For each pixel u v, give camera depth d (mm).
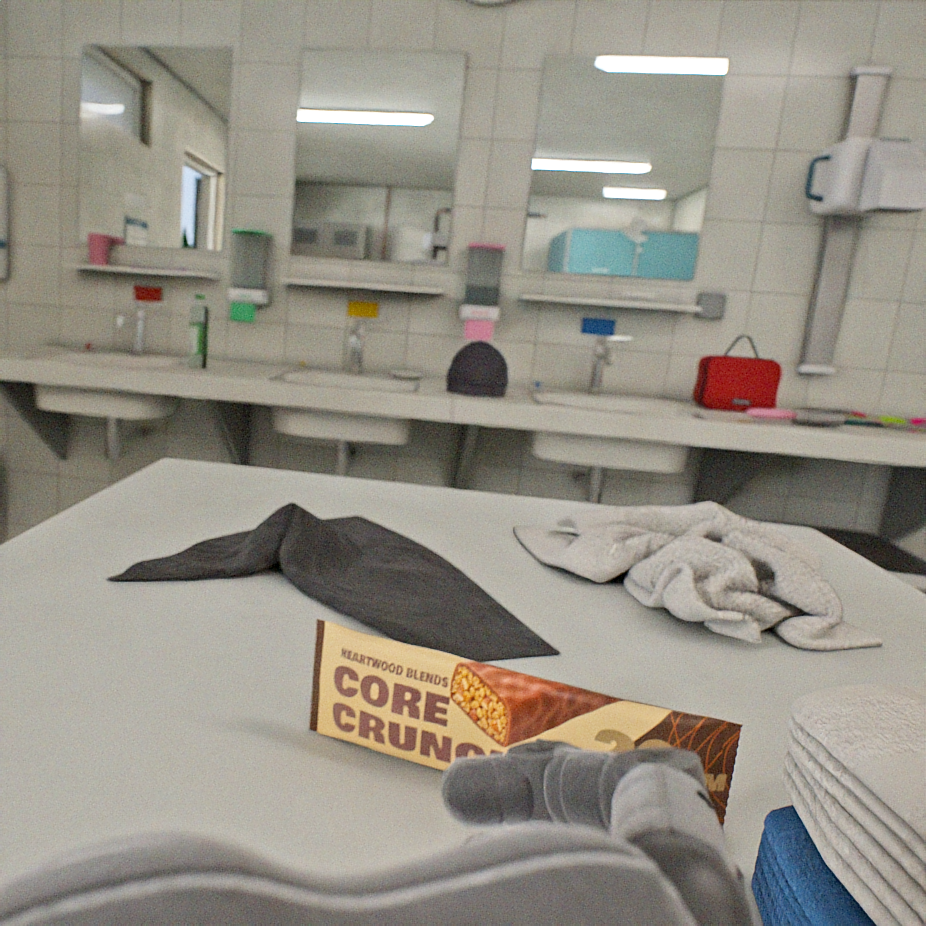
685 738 297
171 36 2280
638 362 2217
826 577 669
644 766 138
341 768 342
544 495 2326
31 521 2630
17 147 2416
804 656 500
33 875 85
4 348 2539
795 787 265
